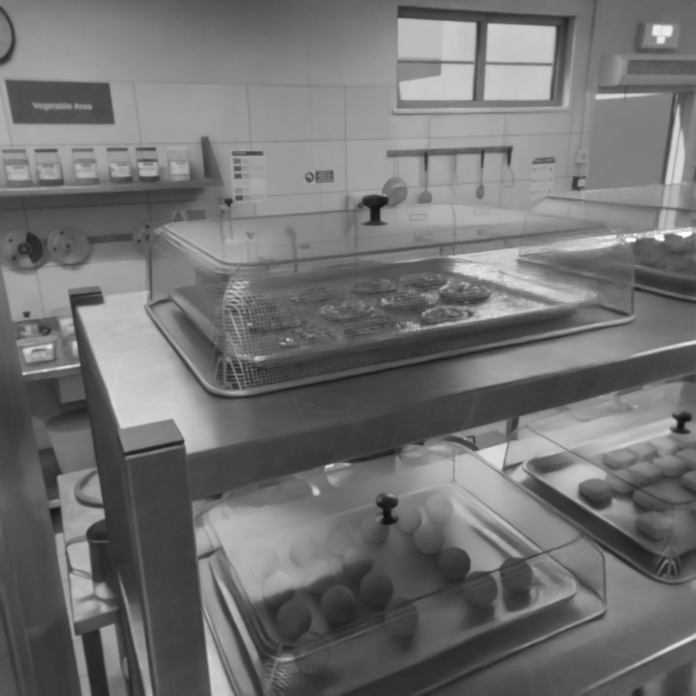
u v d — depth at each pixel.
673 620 0.791
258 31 3.485
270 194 3.765
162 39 3.292
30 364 2.951
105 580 1.424
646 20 4.631
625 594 0.834
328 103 3.767
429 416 0.491
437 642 0.751
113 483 0.874
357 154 3.937
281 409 0.476
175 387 0.522
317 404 0.483
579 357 0.572
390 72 3.883
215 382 0.531
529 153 4.510
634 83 4.524
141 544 0.410
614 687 0.717
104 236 3.422
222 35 3.411
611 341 0.614
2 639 0.444
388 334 0.575
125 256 3.505
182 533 0.421
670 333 0.634
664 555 0.879
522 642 0.746
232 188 3.654
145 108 3.345
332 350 0.525
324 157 3.849
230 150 3.590
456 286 0.795
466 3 3.978
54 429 3.214
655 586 0.848
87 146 3.277
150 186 3.214
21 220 3.241
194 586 0.437
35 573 0.683
